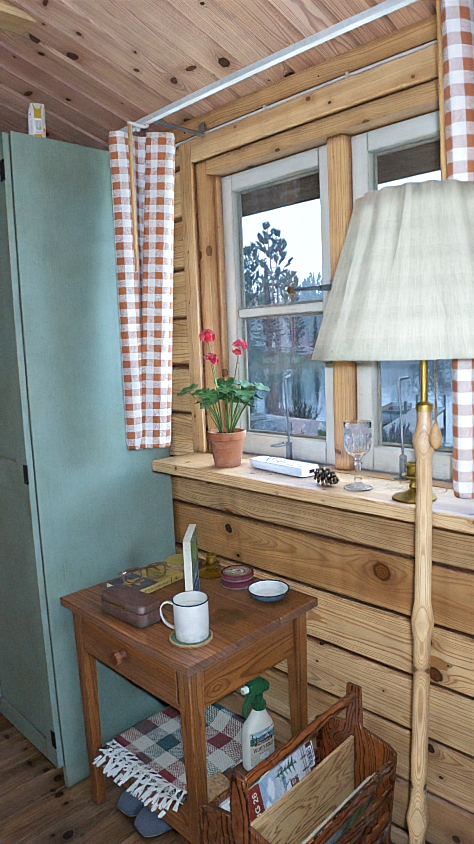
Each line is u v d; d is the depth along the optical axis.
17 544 1.603
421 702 1.011
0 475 1.609
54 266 1.499
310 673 1.525
